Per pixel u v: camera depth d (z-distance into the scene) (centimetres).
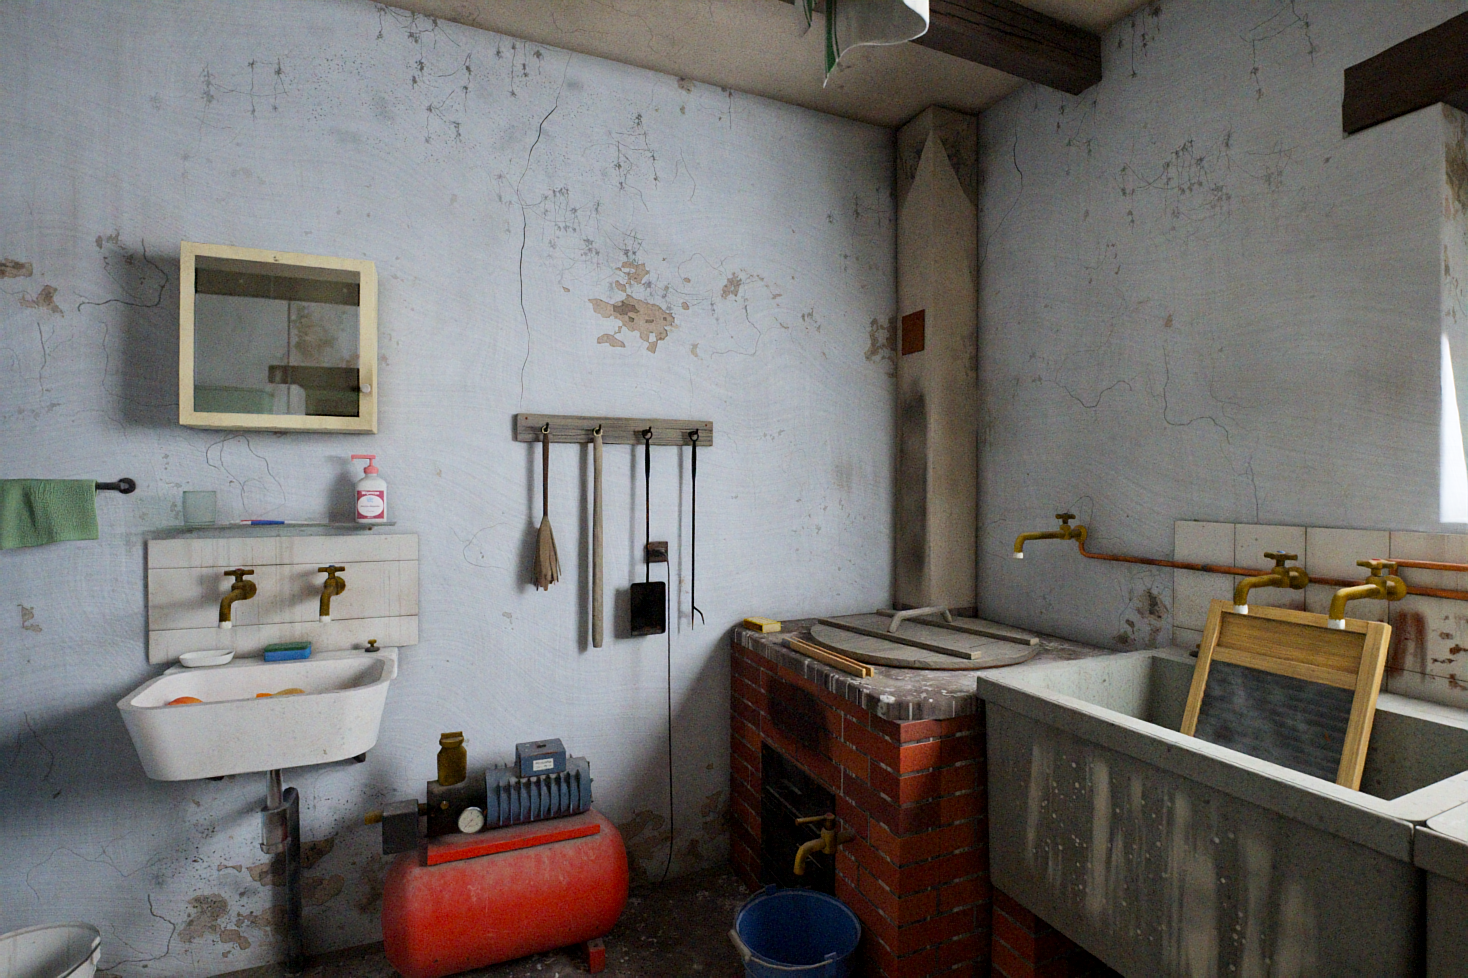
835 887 167.6
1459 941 77.8
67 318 158.5
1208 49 168.1
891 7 74.8
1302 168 149.8
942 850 149.5
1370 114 138.4
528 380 200.9
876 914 152.0
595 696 209.5
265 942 175.2
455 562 193.3
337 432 179.9
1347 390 142.6
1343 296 143.1
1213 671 151.5
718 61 210.7
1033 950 142.0
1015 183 227.1
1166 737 111.6
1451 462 129.2
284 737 142.0
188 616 167.6
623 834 213.7
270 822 153.1
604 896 175.7
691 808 222.4
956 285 238.1
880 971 150.8
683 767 221.2
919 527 240.3
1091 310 200.1
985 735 154.0
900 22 74.6
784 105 233.7
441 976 165.9
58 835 158.4
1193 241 172.5
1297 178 150.8
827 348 240.9
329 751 146.2
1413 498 132.5
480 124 194.9
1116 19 190.0
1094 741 122.7
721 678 225.9
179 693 155.4
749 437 229.2
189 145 167.5
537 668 202.6
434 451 191.0
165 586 165.7
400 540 186.7
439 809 168.8
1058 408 210.9
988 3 179.8
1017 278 225.7
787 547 235.5
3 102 153.3
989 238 237.3
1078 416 204.3
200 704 135.0
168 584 165.9
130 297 163.3
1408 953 83.5
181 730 134.1
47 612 157.5
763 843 202.5
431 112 189.6
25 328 155.3
